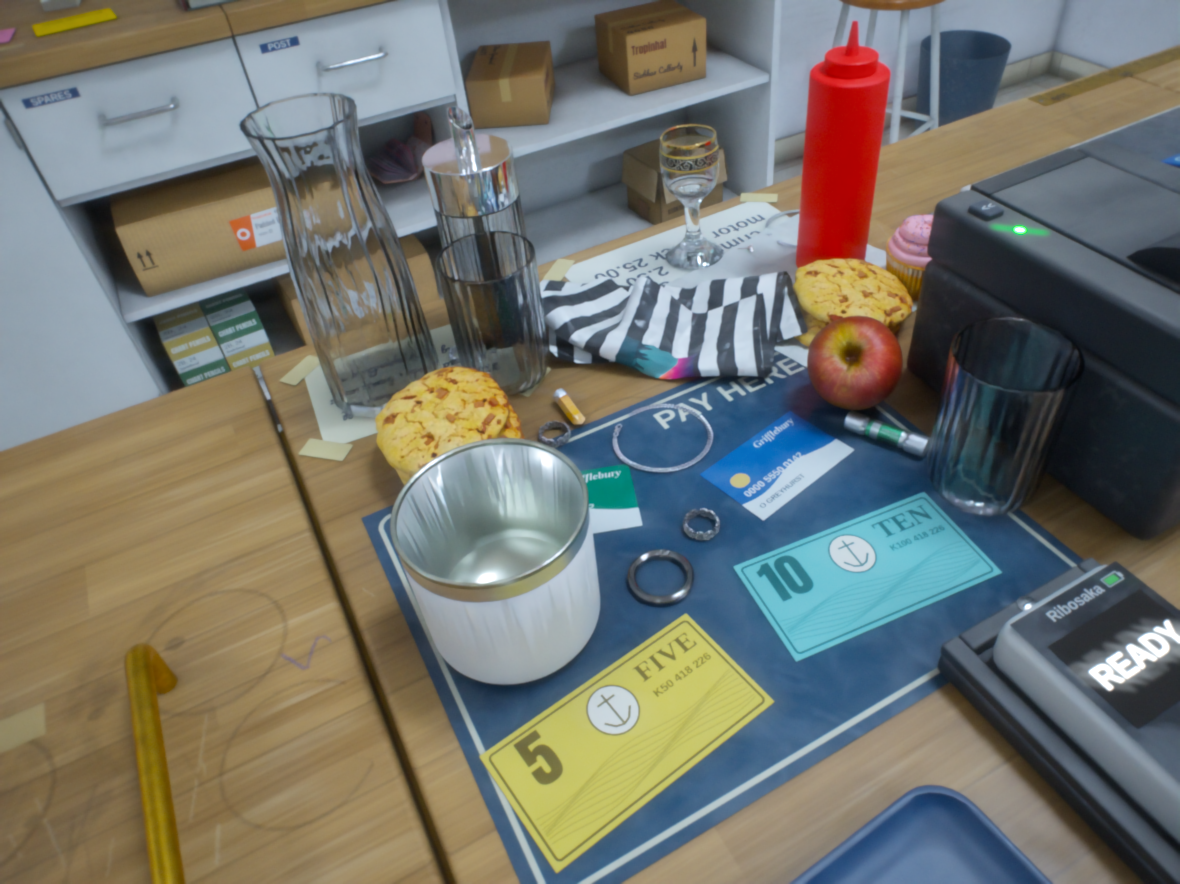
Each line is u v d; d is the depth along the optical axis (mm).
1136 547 480
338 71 1618
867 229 672
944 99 2723
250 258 1795
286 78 1582
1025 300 480
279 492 563
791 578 480
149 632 487
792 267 712
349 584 502
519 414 603
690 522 517
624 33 2007
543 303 637
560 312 636
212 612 494
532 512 475
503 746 419
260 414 624
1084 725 370
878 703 422
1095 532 490
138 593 509
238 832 399
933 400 582
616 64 2097
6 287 1556
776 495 527
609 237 2345
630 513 525
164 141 1545
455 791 406
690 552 500
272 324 2152
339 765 420
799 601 469
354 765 419
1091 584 407
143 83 1479
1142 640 383
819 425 571
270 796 410
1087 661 378
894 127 2313
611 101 2071
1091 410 468
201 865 389
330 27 1569
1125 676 371
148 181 1594
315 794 410
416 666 458
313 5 1520
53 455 607
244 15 1478
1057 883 358
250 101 1575
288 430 609
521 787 403
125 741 438
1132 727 355
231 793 413
